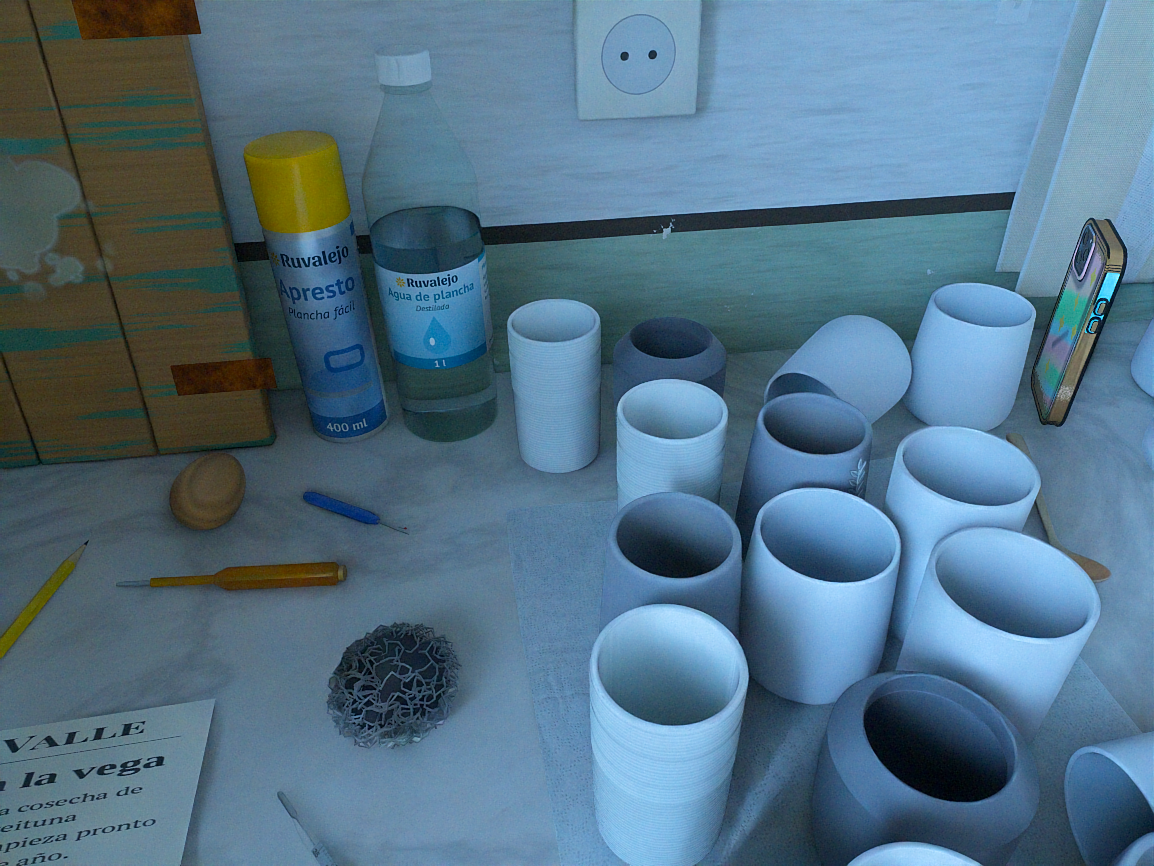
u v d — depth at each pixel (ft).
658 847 1.221
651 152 2.131
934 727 1.232
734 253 2.327
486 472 2.074
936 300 2.104
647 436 1.548
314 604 1.738
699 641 1.230
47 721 1.525
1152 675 1.549
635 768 1.117
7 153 1.812
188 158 1.855
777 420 1.700
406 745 1.468
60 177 1.842
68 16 1.718
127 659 1.634
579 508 1.955
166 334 2.014
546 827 1.344
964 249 2.404
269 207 1.815
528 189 2.150
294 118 1.983
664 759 1.086
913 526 1.435
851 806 1.064
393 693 1.425
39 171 1.832
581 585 1.760
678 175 2.175
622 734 1.090
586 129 2.077
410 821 1.357
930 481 1.590
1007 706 1.214
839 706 1.148
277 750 1.466
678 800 1.144
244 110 1.959
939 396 2.074
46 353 2.002
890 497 1.488
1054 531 1.839
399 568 1.815
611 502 1.969
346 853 1.317
